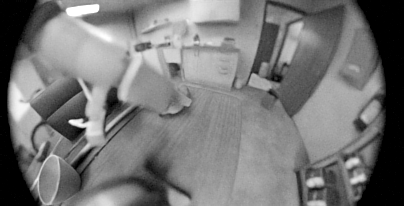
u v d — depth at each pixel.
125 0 0.844
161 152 0.136
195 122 0.196
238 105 0.245
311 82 0.597
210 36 1.580
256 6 0.785
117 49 0.064
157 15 1.567
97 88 0.065
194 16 1.174
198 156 0.133
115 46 0.061
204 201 0.075
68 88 0.082
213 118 0.206
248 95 1.583
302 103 0.773
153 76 0.085
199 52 1.426
